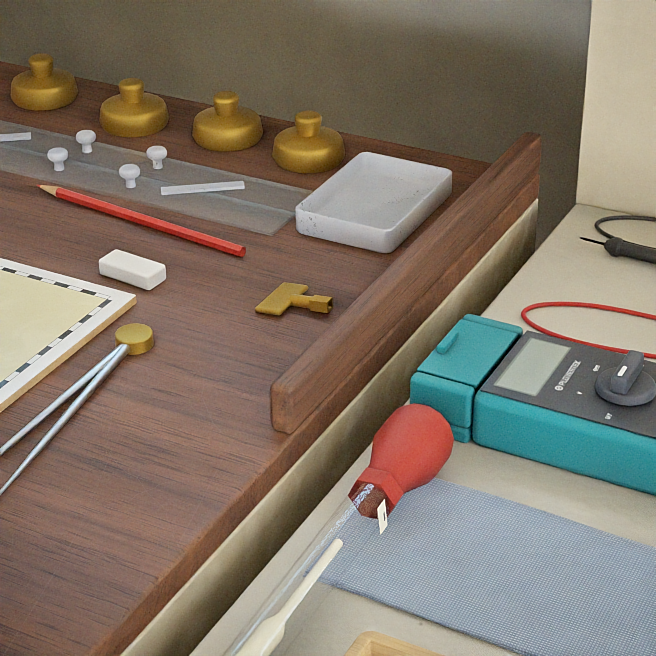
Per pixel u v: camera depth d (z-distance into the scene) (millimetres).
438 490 795
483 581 733
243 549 782
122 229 1005
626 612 714
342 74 1601
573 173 1528
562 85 1488
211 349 878
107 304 911
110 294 921
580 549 753
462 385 819
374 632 670
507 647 696
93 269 960
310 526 773
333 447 857
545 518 773
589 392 811
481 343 855
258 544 797
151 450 795
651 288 974
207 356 872
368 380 879
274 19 1609
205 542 742
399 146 1112
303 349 878
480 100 1539
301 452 819
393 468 767
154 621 715
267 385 846
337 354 831
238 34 1639
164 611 721
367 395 883
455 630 707
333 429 850
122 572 713
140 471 780
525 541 758
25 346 871
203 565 748
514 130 1536
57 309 906
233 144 1103
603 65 1022
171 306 920
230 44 1650
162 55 1699
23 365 854
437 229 937
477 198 975
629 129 1034
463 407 819
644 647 694
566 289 974
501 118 1537
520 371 829
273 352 875
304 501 838
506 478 805
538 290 973
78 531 739
